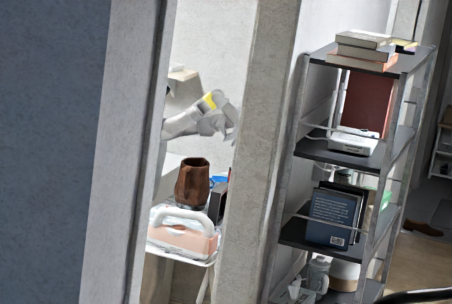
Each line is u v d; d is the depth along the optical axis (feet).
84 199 5.400
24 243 5.623
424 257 19.716
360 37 9.056
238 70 14.229
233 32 14.119
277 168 9.330
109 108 5.345
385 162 9.156
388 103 10.185
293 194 10.516
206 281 12.777
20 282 5.699
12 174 5.540
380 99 10.208
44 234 5.556
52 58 5.264
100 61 5.160
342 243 9.639
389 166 9.340
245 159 9.260
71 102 5.285
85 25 5.143
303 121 10.130
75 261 5.520
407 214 22.281
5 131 5.489
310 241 9.766
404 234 20.923
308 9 9.182
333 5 10.188
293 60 8.920
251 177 9.281
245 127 9.183
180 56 14.519
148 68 5.746
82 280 5.553
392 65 9.330
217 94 11.375
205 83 14.472
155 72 5.810
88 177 5.357
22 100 5.398
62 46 5.224
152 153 6.025
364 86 10.241
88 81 5.215
